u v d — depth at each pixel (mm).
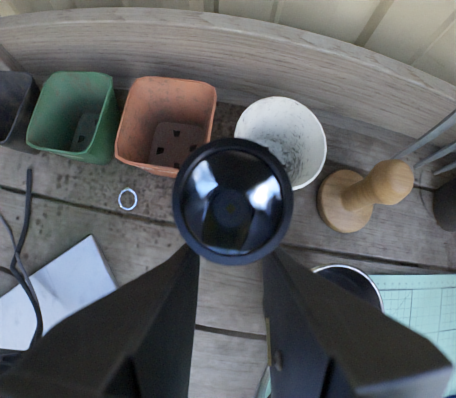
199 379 238
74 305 237
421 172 280
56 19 199
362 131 285
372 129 286
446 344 241
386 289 252
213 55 232
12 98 254
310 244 263
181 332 74
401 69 198
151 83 221
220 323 248
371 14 249
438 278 255
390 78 203
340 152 280
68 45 232
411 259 262
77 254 246
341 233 266
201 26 198
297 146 253
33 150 255
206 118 252
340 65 208
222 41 212
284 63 225
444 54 238
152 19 198
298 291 61
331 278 215
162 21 198
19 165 269
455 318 247
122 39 222
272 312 84
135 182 268
